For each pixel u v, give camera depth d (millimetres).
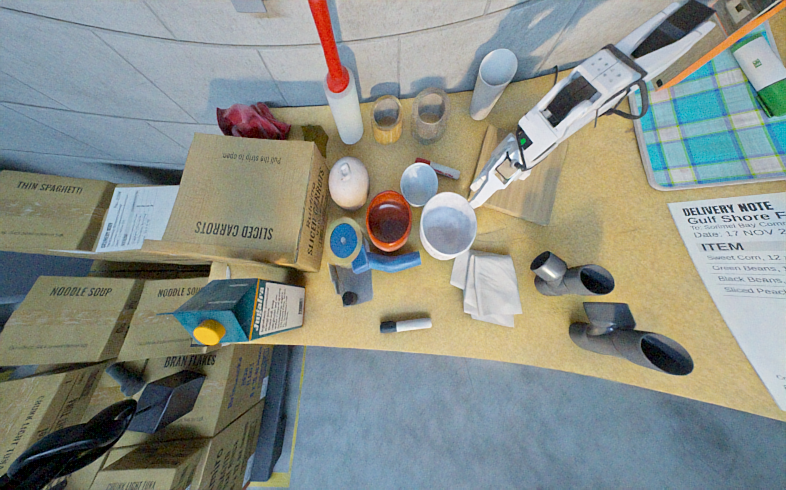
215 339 294
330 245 508
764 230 431
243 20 490
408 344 448
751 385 392
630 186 466
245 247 408
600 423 1114
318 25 367
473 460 1125
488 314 422
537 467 1099
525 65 547
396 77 564
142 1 504
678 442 1090
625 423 1109
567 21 486
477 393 1181
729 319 408
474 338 435
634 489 1068
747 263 422
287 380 1322
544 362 414
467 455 1132
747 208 439
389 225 500
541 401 1146
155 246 428
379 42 496
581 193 473
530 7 458
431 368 1233
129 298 945
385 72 553
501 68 489
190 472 853
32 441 897
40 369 1037
